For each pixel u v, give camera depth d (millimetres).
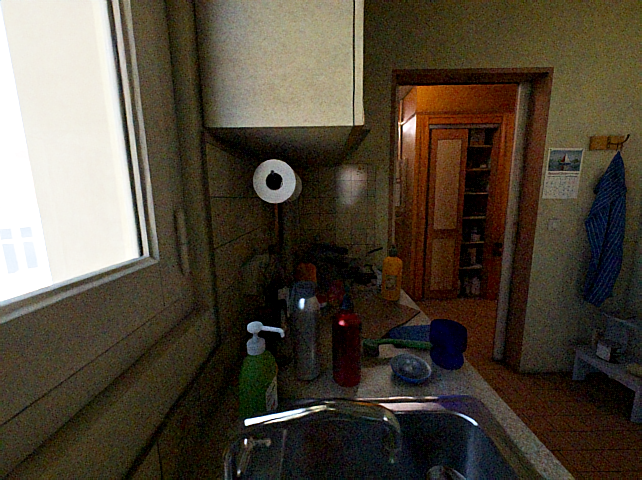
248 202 748
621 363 1537
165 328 405
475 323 2524
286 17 456
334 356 550
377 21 1466
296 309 548
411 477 487
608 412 1471
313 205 1617
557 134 1565
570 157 1584
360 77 473
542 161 1588
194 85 455
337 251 1069
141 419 309
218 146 530
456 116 2754
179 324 441
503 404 494
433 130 2811
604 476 1138
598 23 1472
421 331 749
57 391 239
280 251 1331
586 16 1467
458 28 1473
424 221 2935
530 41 1485
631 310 1707
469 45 1487
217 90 474
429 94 2739
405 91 2969
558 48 1492
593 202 1571
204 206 487
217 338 538
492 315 2687
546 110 1543
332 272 1231
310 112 481
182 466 376
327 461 484
